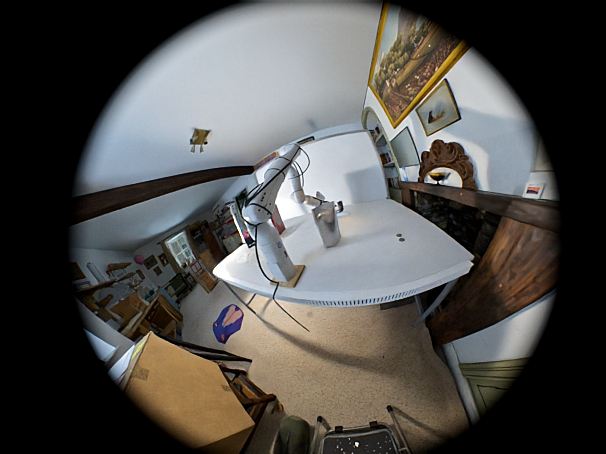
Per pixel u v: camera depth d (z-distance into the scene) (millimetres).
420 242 339
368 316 769
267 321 974
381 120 601
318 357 506
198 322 736
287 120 954
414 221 506
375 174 1109
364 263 394
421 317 356
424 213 723
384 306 785
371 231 596
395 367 203
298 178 579
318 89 395
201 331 591
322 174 1308
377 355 367
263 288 425
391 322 589
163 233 1191
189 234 2390
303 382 276
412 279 228
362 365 334
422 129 221
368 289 283
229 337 659
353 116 1004
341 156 1122
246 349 554
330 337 690
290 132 1373
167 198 625
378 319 687
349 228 727
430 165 325
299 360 491
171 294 984
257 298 1386
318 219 535
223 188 2553
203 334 556
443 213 598
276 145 1741
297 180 582
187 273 1905
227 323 875
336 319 869
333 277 386
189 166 620
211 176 1203
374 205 1066
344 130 1411
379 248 437
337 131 1463
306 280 412
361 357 407
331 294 321
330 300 300
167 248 1332
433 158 273
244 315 1062
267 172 350
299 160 1275
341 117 1060
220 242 3755
